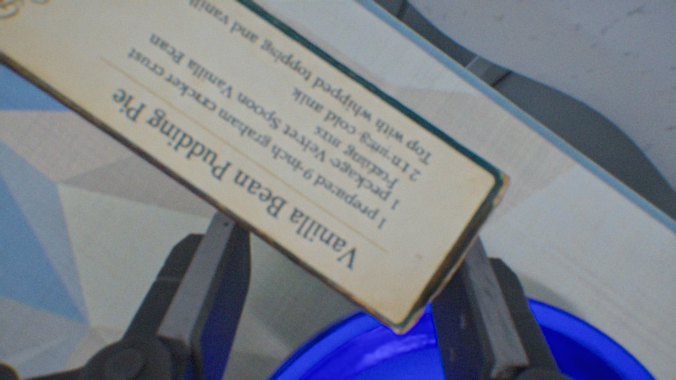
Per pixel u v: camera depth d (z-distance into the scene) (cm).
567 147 16.9
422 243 7.5
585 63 14.6
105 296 16.0
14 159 16.1
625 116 16.2
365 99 7.6
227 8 7.6
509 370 7.0
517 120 16.9
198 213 16.2
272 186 7.5
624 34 12.4
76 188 16.1
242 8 7.6
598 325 16.6
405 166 7.6
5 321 15.8
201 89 7.6
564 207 16.8
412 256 7.5
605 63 14.1
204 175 7.5
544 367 7.4
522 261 16.6
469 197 7.6
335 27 16.8
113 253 16.0
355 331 12.9
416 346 14.7
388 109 7.6
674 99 13.9
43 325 15.8
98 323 15.9
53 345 15.8
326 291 16.3
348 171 7.6
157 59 7.6
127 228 16.1
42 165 16.1
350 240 7.5
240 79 7.6
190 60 7.6
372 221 7.5
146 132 7.6
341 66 7.6
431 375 15.1
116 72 7.6
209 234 9.1
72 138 16.2
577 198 16.8
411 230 7.5
